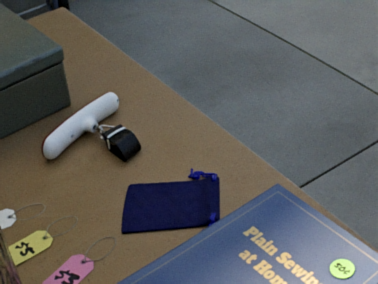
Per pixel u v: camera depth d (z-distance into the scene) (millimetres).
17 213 692
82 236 654
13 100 800
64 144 765
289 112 2175
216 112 2218
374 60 2403
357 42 2528
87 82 904
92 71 928
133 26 2828
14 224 678
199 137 771
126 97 860
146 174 725
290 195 540
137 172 730
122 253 630
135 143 752
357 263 470
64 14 1106
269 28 2687
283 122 2132
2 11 934
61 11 1118
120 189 709
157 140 775
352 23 2666
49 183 729
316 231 503
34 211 693
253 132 2104
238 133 2108
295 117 2148
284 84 2320
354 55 2446
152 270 488
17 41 841
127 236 648
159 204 679
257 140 2067
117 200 694
